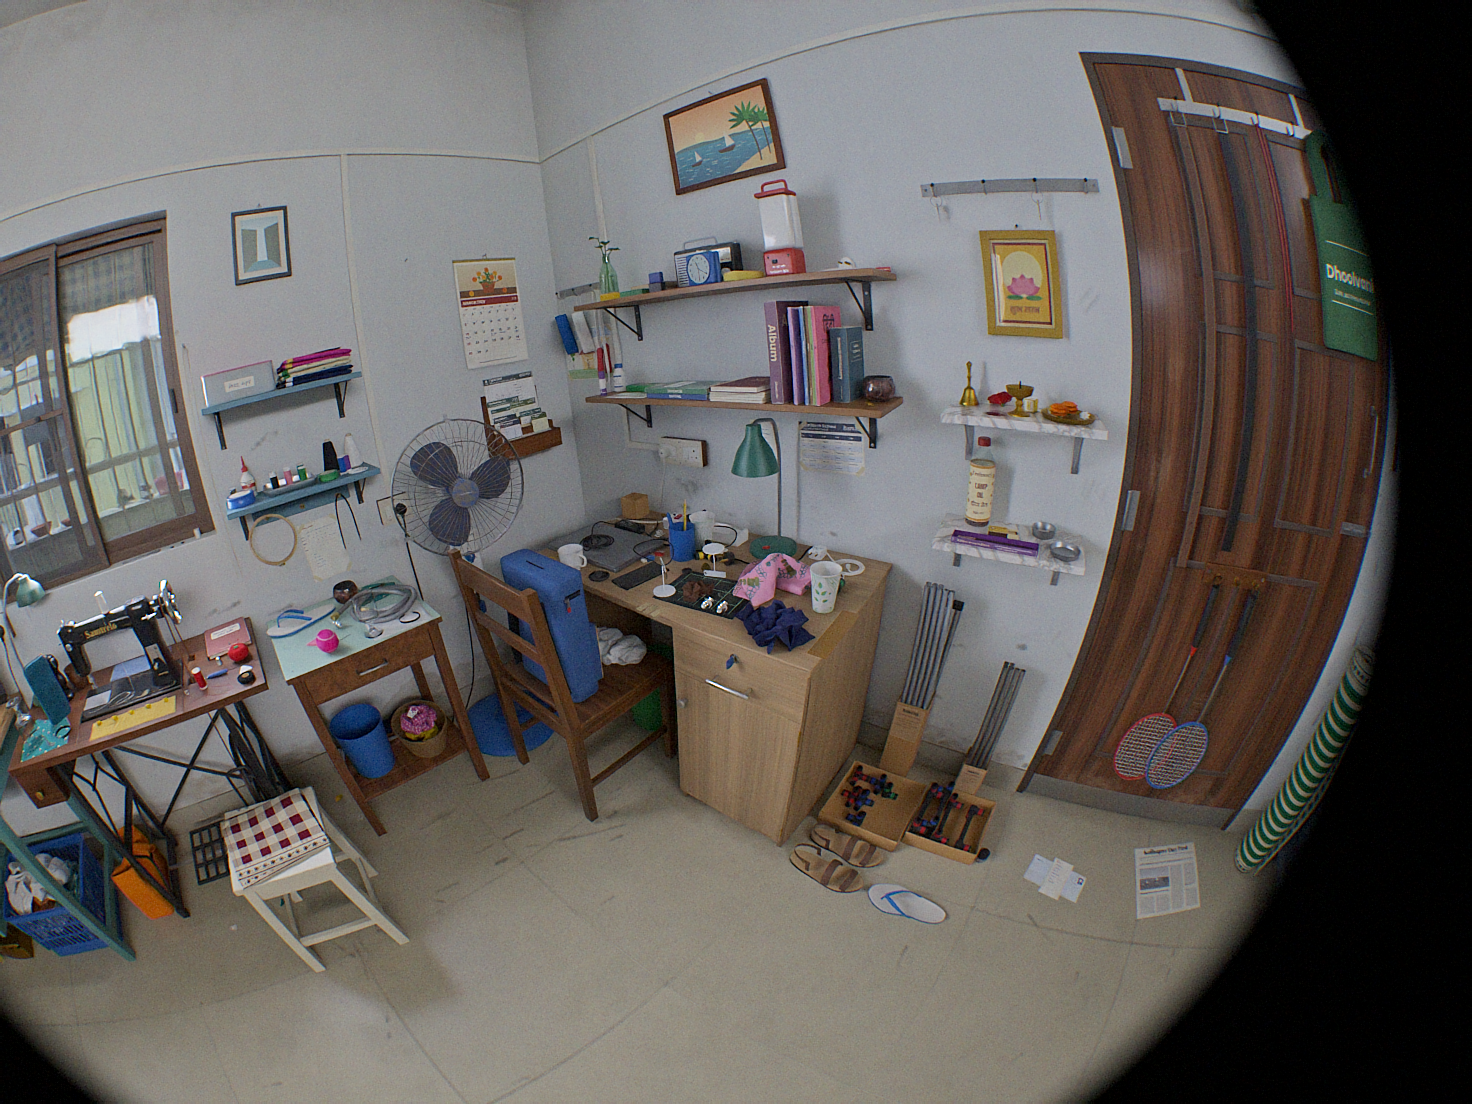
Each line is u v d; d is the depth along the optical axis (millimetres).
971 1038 327
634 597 1337
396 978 779
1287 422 290
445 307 1757
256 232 1249
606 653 1520
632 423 1948
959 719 1162
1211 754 423
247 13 976
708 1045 576
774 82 1111
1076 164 613
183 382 1181
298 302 1399
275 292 1341
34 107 548
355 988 720
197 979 559
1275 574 329
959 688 1157
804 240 1237
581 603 1310
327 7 1166
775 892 993
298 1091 330
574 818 1386
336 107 1325
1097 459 774
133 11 664
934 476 1136
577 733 1264
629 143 1562
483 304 1850
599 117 1616
